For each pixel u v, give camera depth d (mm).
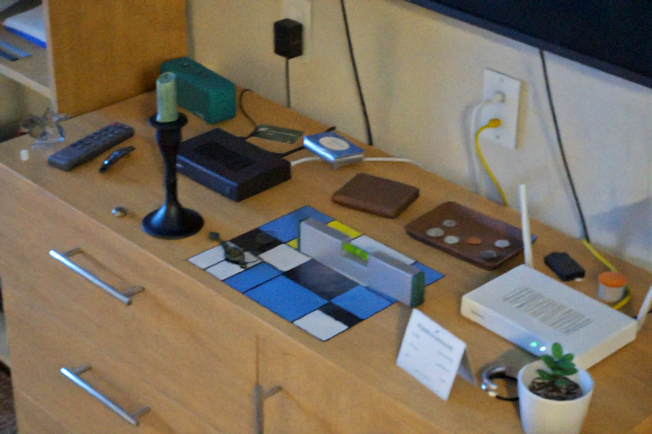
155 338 2184
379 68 2372
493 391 1786
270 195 2258
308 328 1924
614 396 1797
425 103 2320
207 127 2475
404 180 2308
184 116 2092
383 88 2381
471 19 1987
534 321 1885
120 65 2616
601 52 1839
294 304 1976
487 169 2196
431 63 2279
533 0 1892
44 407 2553
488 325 1918
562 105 2109
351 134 2480
